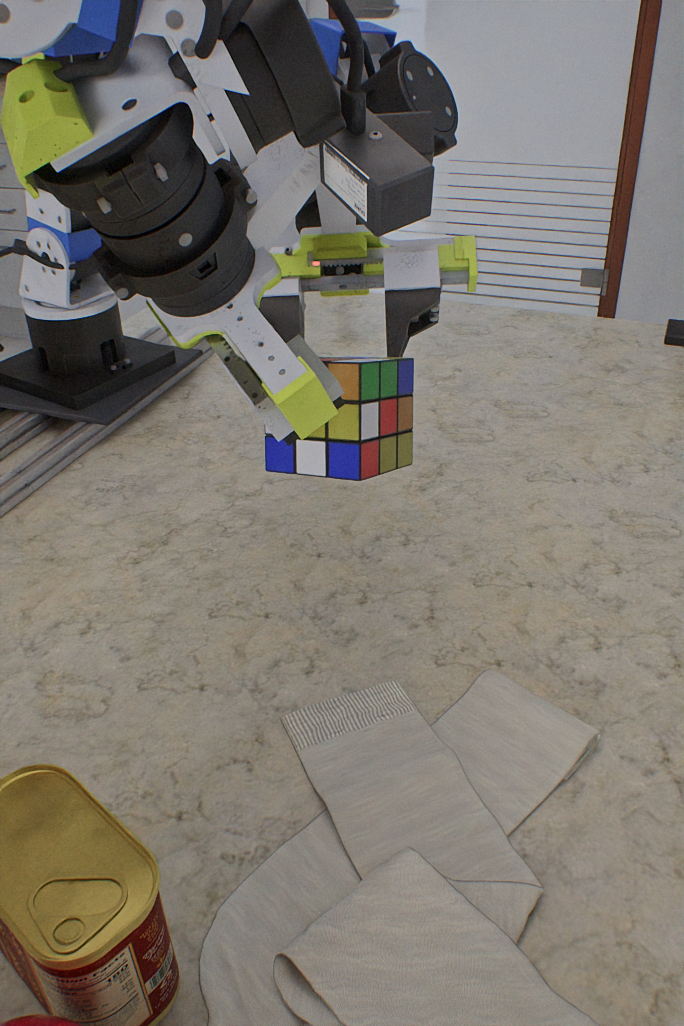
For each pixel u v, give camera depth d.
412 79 0.552
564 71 2.630
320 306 1.147
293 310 0.574
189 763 0.496
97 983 0.329
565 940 0.401
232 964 0.393
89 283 0.886
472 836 0.444
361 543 0.680
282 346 0.378
